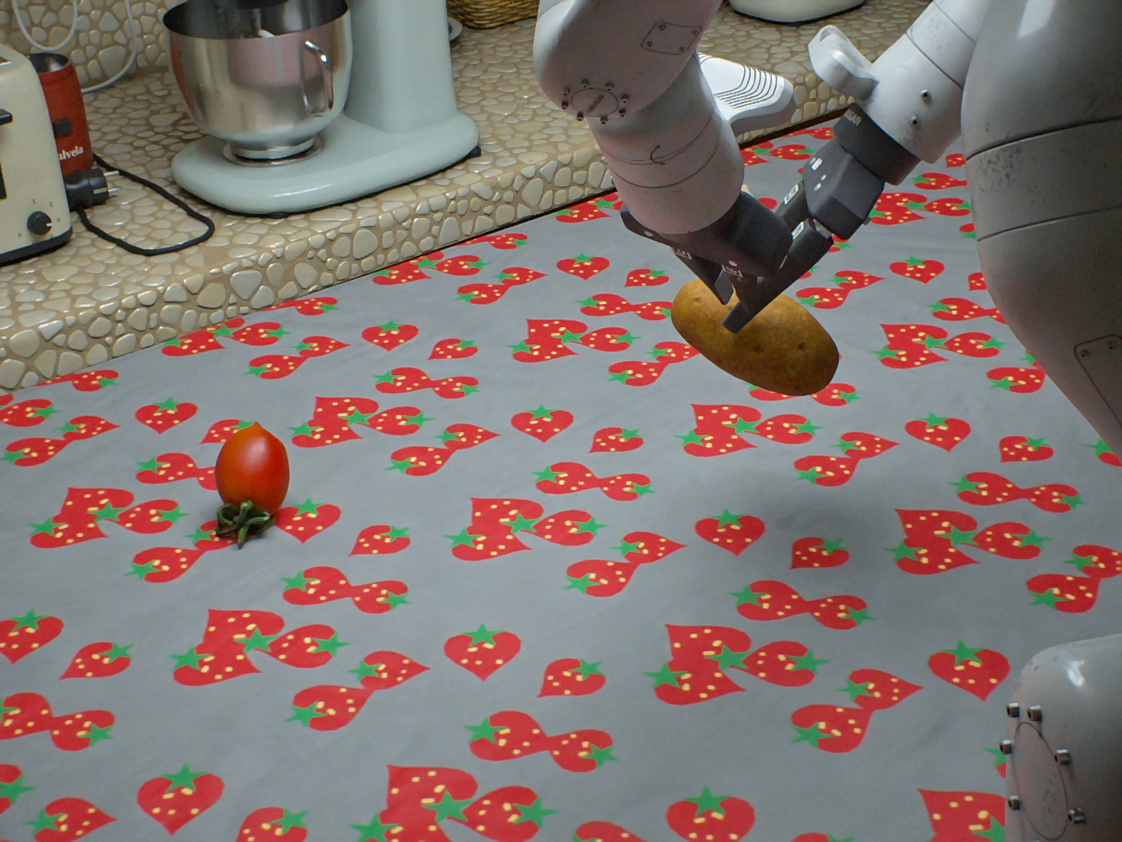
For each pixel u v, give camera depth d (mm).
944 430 1469
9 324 1750
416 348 1640
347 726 1163
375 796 1102
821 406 1513
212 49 1895
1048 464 1416
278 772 1126
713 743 1133
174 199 2009
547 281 1757
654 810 1081
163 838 1077
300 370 1610
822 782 1097
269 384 1589
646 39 888
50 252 1906
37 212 1865
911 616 1244
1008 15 659
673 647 1224
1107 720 623
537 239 1849
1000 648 1209
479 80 2356
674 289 1729
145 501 1421
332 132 2089
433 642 1240
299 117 1948
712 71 1091
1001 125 648
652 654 1217
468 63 2421
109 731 1169
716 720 1153
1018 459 1424
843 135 1224
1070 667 642
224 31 2066
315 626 1262
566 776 1111
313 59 1920
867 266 1758
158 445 1500
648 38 888
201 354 1646
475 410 1531
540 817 1079
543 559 1325
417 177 2036
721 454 1449
